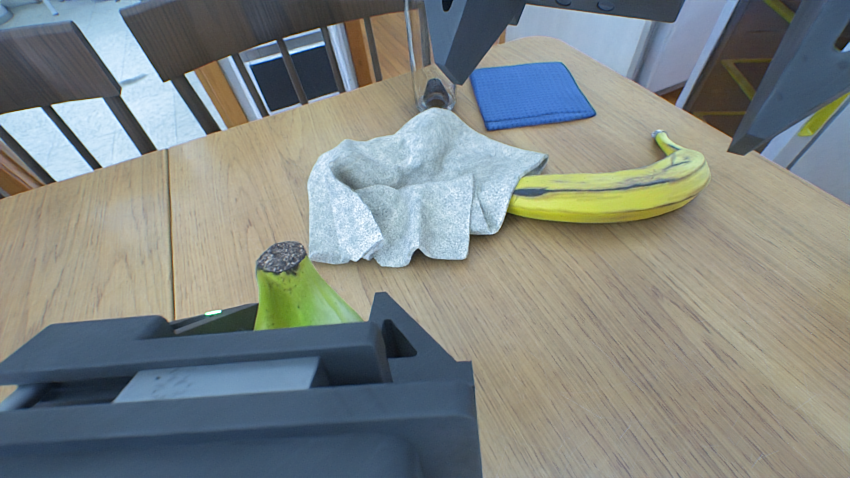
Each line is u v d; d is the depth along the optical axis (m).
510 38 1.927
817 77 0.076
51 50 0.442
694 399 0.255
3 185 1.443
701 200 0.364
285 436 0.062
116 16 3.021
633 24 1.283
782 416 0.244
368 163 0.370
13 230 0.413
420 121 0.418
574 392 0.263
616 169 0.400
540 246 0.345
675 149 0.376
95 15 3.075
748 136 0.086
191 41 0.498
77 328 0.091
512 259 0.338
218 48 0.520
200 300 0.336
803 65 0.076
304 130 0.491
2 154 1.427
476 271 0.333
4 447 0.065
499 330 0.297
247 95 1.510
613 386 0.264
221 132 0.503
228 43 0.524
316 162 0.440
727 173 0.384
